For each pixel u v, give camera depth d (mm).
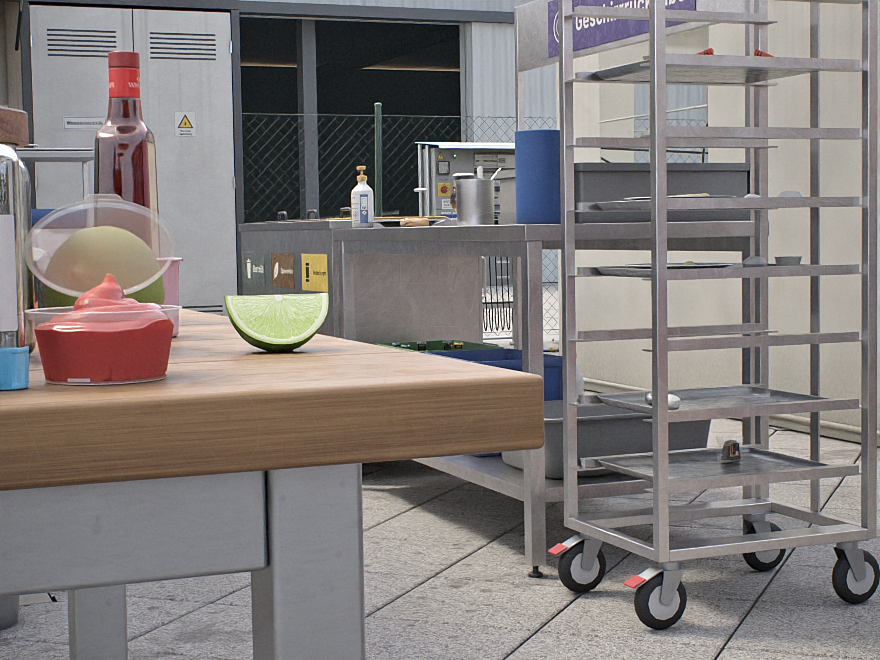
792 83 6135
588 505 4654
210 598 3548
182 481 597
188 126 9371
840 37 5825
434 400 577
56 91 9061
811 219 3522
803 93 6067
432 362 659
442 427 579
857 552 3364
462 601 3477
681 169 3797
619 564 3831
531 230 3627
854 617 3276
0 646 3162
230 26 9439
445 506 4682
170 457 540
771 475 3273
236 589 3641
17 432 519
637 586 3157
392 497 4856
